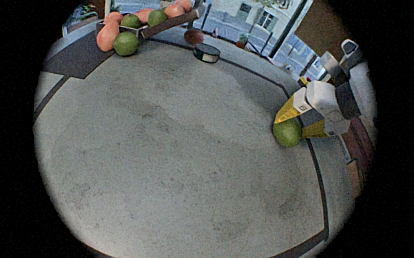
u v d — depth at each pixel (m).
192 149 0.184
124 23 0.250
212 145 0.199
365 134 0.909
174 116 0.209
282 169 0.215
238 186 0.170
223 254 0.105
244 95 0.319
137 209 0.113
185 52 0.369
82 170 0.109
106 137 0.148
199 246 0.107
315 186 0.214
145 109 0.198
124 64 0.249
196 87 0.274
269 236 0.130
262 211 0.154
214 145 0.200
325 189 0.219
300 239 0.129
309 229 0.144
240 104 0.289
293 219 0.154
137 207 0.115
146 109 0.198
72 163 0.106
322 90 0.124
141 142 0.164
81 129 0.136
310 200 0.187
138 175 0.137
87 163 0.117
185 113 0.220
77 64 0.197
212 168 0.176
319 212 0.172
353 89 0.080
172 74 0.276
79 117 0.144
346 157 1.154
